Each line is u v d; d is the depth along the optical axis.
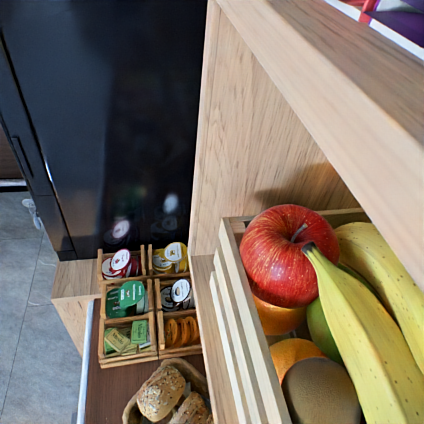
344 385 0.176
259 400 0.211
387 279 0.191
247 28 0.129
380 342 0.173
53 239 0.729
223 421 0.255
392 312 0.189
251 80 0.225
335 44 0.086
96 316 0.730
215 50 0.206
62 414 1.272
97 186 0.642
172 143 0.601
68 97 0.504
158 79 0.509
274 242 0.216
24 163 0.567
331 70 0.075
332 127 0.076
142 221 0.740
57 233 0.718
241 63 0.215
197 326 0.688
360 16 0.106
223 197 0.305
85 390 0.625
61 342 1.463
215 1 0.186
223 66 0.214
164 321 0.722
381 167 0.061
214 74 0.217
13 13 0.413
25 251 1.782
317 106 0.081
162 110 0.549
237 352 0.246
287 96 0.098
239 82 0.225
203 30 0.469
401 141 0.056
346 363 0.186
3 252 1.762
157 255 0.780
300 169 0.297
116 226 0.736
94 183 0.635
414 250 0.054
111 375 0.648
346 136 0.071
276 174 0.296
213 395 0.268
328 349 0.223
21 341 1.448
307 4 0.116
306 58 0.085
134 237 0.775
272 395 0.177
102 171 0.618
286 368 0.221
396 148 0.057
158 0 0.432
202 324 0.310
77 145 0.568
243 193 0.306
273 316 0.264
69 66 0.471
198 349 0.686
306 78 0.086
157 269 0.773
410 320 0.170
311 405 0.170
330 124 0.076
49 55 0.456
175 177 0.662
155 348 0.651
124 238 0.771
